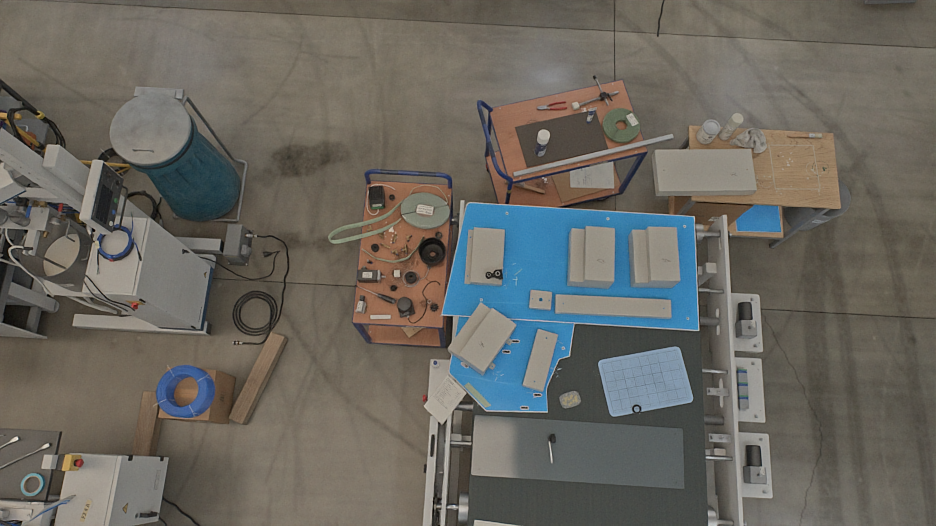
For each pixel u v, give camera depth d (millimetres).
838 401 4310
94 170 3073
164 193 4158
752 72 4966
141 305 3503
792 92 4923
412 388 4309
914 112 4887
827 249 4592
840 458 4213
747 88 4929
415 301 3644
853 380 4348
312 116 4834
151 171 3781
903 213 4670
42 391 4283
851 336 4428
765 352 4393
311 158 4744
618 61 4981
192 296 3952
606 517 3302
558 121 3945
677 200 4371
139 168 3772
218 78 4912
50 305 4346
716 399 3688
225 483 4140
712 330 3806
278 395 4289
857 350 4402
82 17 5044
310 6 5088
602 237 3531
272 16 5061
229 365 4339
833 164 3889
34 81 4892
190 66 4938
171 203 4277
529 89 4910
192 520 4053
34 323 4211
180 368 3853
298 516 4091
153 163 3690
